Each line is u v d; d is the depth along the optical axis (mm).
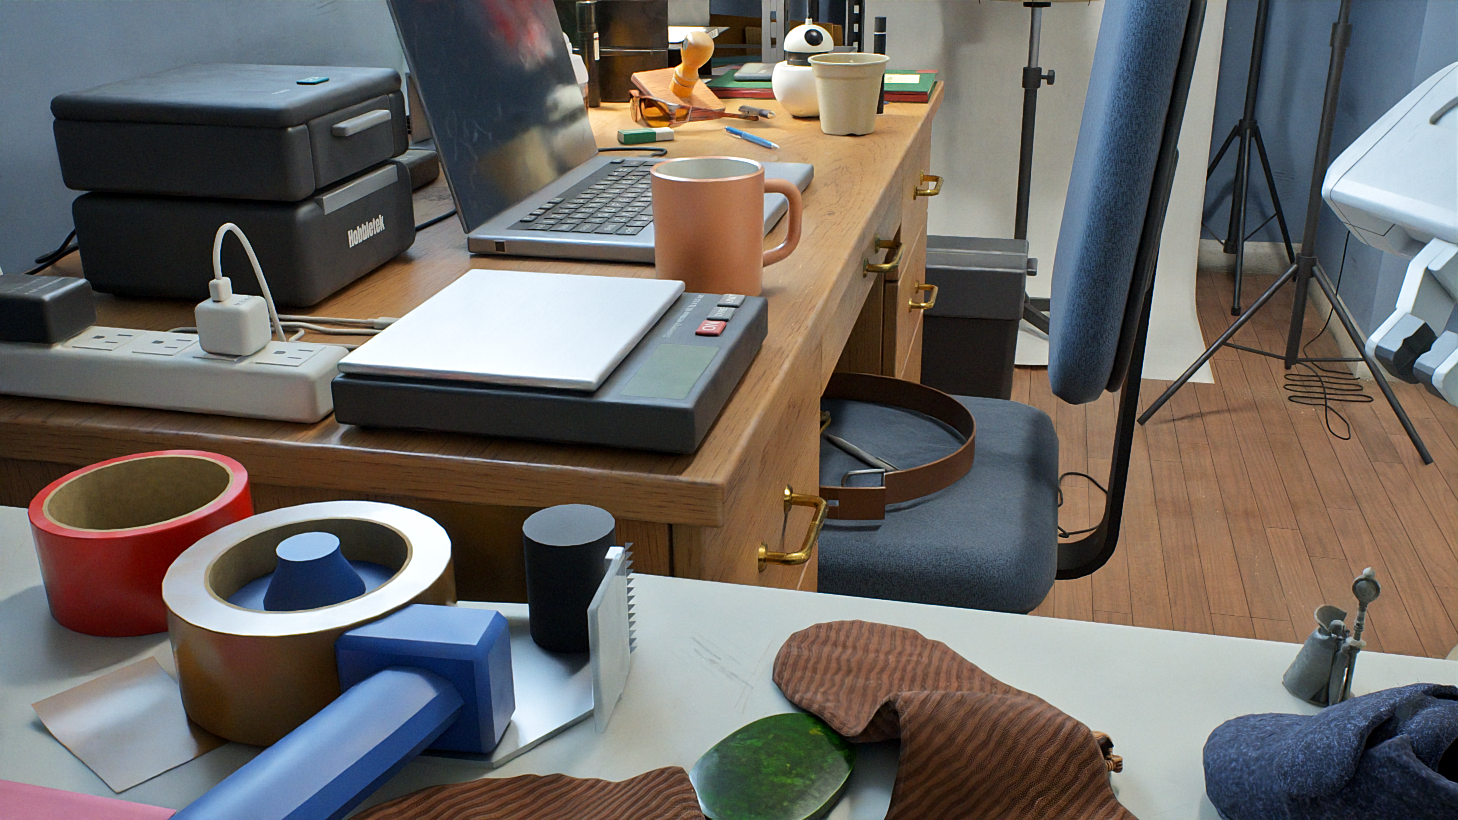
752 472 839
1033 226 3466
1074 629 576
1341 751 406
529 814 459
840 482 1369
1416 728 400
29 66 1112
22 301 783
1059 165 3409
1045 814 454
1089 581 2098
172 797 478
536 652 558
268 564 561
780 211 1190
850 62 1604
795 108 1661
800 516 1040
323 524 566
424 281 1035
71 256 1113
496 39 1202
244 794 414
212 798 413
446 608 500
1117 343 1138
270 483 759
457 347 765
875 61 1589
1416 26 2681
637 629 579
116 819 448
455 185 1084
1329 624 522
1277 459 2516
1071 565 1405
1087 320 1122
